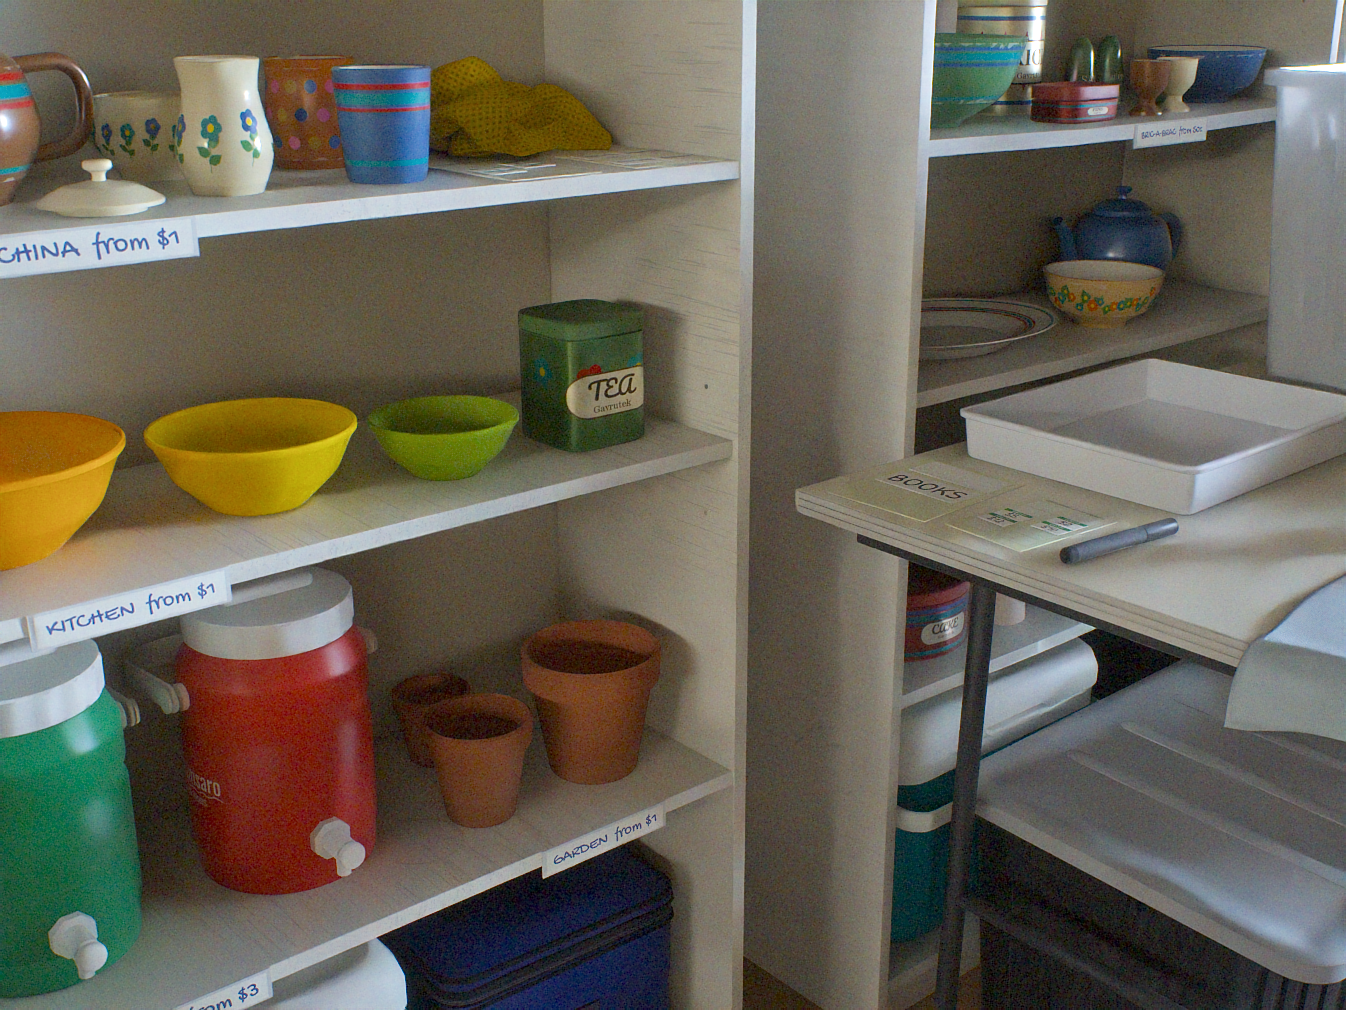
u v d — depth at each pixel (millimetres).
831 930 1891
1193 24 2128
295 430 1359
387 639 1627
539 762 1603
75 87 1188
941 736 1839
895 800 1776
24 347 1315
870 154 1584
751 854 1983
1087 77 1960
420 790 1548
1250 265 2137
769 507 1817
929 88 1525
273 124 1319
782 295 1726
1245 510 1462
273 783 1330
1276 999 1692
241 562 1172
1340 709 1109
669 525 1581
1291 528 1414
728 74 1378
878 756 1762
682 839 1679
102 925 1250
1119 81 2000
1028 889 1762
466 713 1524
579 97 1548
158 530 1239
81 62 1289
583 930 1567
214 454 1207
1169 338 1925
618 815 1502
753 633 1887
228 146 1150
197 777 1352
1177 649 1274
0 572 1152
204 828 1366
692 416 1516
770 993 1966
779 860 1941
